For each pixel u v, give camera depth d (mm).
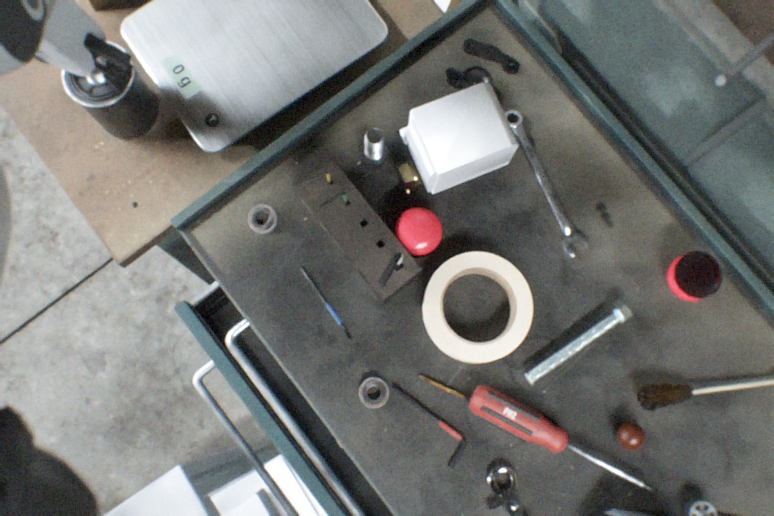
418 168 775
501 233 819
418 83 851
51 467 311
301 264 807
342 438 772
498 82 854
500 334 797
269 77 945
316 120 826
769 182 780
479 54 860
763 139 745
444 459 770
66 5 667
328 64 950
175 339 1757
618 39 841
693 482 772
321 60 951
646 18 777
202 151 953
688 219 823
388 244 771
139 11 958
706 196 896
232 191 824
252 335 1000
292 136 822
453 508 761
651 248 820
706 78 759
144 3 991
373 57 984
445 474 767
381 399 773
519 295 781
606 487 769
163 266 1791
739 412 787
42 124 955
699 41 735
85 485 325
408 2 1000
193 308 952
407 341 793
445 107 721
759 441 781
